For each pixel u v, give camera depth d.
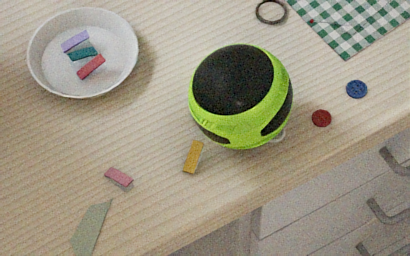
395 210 1.132
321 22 0.986
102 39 0.980
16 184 0.900
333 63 0.963
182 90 0.950
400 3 0.999
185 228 0.875
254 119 0.860
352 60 0.965
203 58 0.969
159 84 0.954
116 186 0.898
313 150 0.914
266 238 0.999
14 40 0.984
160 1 1.006
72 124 0.932
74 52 0.957
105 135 0.925
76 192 0.895
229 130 0.862
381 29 0.982
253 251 1.031
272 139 0.917
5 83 0.957
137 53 0.953
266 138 0.885
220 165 0.907
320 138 0.920
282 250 1.044
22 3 1.008
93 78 0.956
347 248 1.143
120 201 0.890
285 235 1.018
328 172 0.956
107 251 0.864
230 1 1.005
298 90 0.948
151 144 0.920
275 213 0.964
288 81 0.874
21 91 0.952
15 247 0.867
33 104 0.944
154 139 0.922
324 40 0.976
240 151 0.914
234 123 0.854
